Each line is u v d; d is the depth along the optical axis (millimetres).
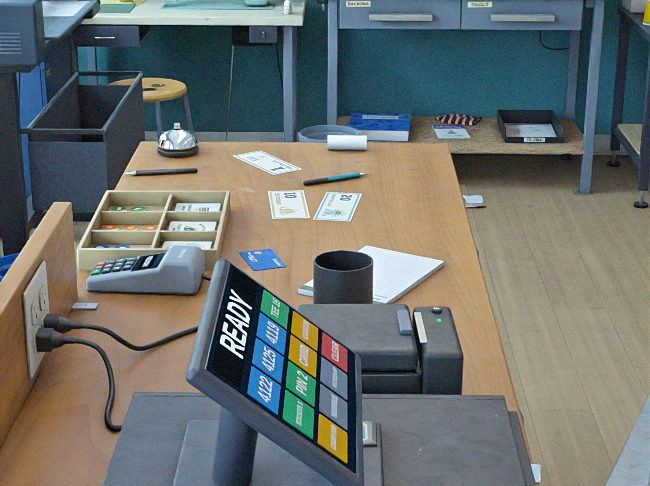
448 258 2095
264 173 2527
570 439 3585
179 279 1934
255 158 2618
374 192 2417
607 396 3829
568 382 3916
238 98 6137
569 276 4728
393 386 1473
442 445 1316
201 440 1302
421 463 1282
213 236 2127
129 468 1271
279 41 6041
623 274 4748
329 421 1137
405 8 5354
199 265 1954
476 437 1332
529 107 6131
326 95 6126
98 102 4875
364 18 5371
